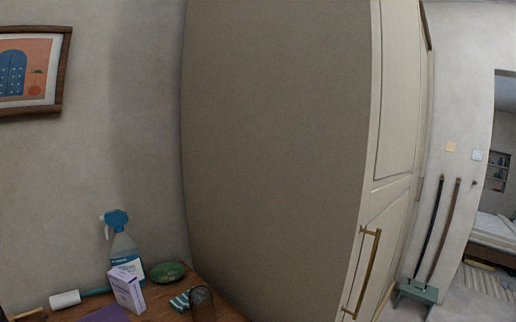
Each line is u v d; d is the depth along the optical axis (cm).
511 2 49.8
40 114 33.7
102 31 37.2
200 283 67.2
